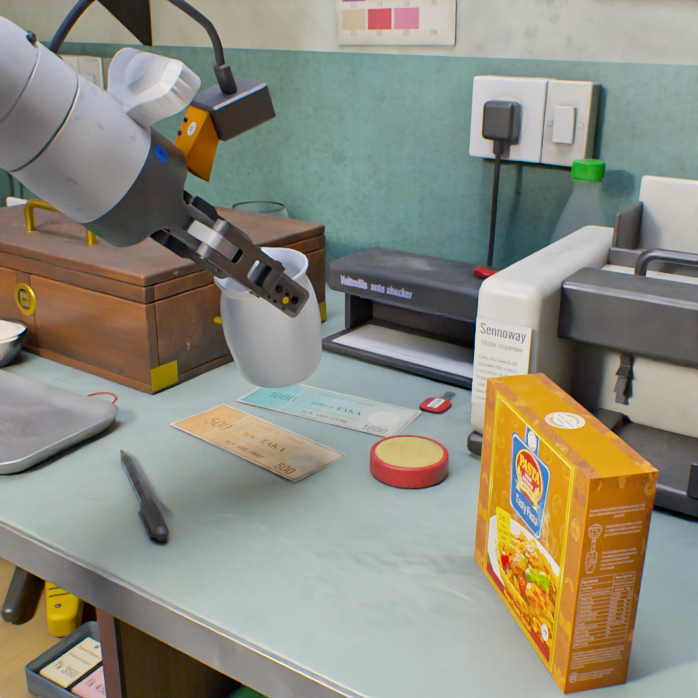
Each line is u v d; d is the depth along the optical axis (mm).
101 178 511
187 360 860
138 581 560
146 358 820
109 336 843
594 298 668
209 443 741
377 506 648
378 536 611
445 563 582
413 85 1035
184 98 513
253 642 508
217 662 525
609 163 934
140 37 1220
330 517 633
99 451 725
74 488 668
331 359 924
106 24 1281
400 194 1088
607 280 679
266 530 617
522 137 944
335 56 1083
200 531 615
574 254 736
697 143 879
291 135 1154
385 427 772
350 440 749
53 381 861
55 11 1332
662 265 741
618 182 934
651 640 512
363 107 1081
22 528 617
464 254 1063
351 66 1074
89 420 770
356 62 1069
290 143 1159
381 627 520
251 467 702
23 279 899
